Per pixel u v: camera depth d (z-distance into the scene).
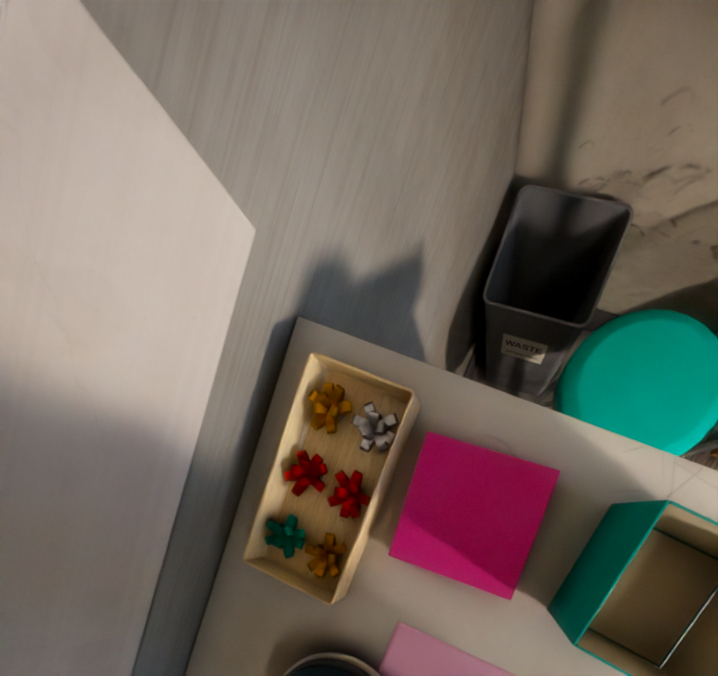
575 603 0.219
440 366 0.761
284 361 0.294
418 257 0.450
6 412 0.123
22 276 0.113
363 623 0.304
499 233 0.751
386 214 0.348
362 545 0.284
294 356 0.292
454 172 0.444
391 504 0.287
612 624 0.258
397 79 0.285
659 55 0.448
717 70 0.440
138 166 0.128
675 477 0.241
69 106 0.107
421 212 0.409
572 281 0.823
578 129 0.563
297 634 0.319
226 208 0.163
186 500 0.265
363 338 0.408
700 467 0.238
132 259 0.138
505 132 0.544
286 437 0.272
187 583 0.305
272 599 0.321
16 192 0.105
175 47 0.153
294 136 0.223
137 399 0.162
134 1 0.137
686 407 0.473
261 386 0.288
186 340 0.172
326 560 0.282
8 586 0.146
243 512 0.318
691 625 0.249
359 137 0.273
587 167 0.611
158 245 0.144
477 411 0.265
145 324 0.152
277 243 0.244
